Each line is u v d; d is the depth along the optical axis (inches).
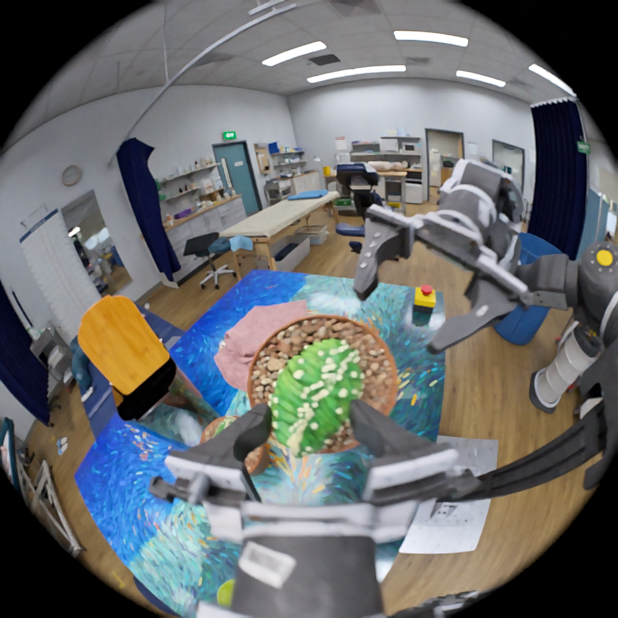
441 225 5.66
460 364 48.20
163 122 81.12
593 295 2.92
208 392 21.27
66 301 63.06
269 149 174.36
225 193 131.03
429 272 84.33
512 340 45.93
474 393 40.47
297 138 203.12
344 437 6.49
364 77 118.14
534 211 50.19
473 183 5.85
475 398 39.36
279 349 6.89
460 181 6.26
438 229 5.91
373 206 6.84
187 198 121.55
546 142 22.71
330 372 5.79
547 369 29.27
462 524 10.64
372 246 6.65
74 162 43.64
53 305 55.27
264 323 27.01
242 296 35.42
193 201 125.42
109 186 70.85
